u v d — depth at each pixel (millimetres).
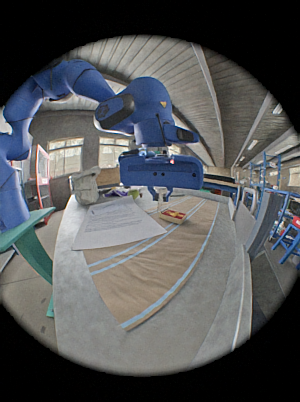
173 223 226
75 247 133
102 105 82
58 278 57
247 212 89
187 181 173
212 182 483
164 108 88
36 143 853
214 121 1752
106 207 366
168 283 79
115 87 798
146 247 150
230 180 445
